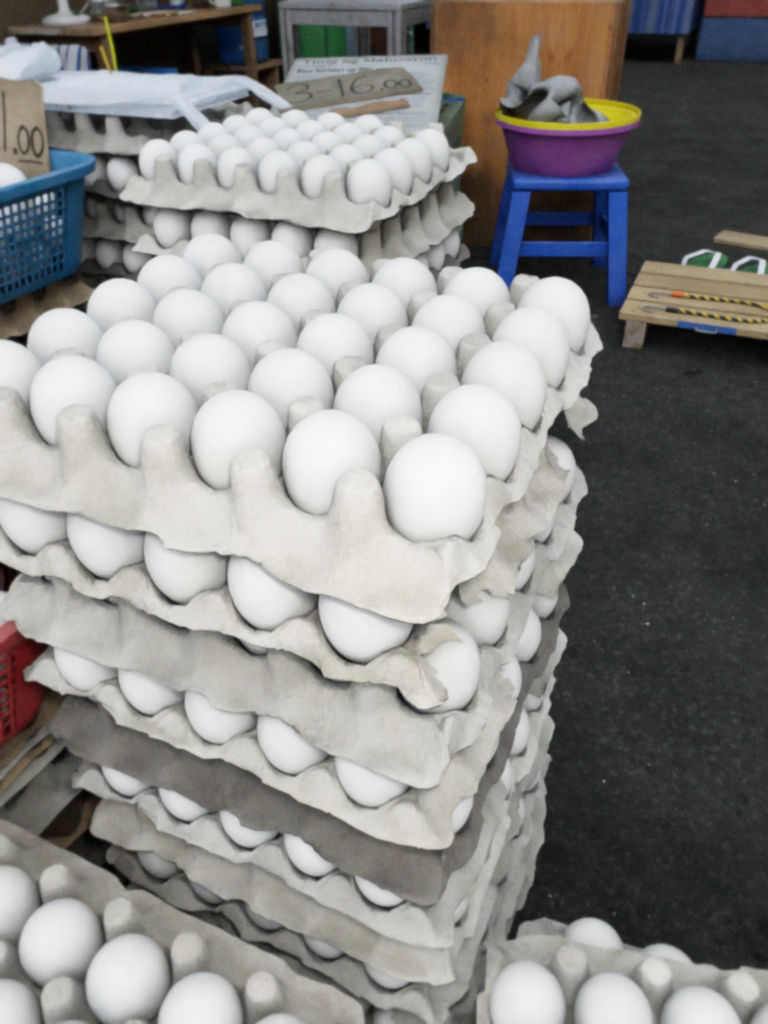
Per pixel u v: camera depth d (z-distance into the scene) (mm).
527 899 776
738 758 902
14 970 437
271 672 399
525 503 437
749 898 773
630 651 1039
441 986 547
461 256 944
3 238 864
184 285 501
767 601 1110
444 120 1333
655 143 3455
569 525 518
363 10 2139
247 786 481
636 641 1053
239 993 434
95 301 464
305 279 468
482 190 2286
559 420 1529
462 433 344
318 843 464
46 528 405
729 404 1567
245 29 3784
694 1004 436
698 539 1225
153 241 824
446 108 1423
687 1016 433
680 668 1013
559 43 2019
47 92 1005
